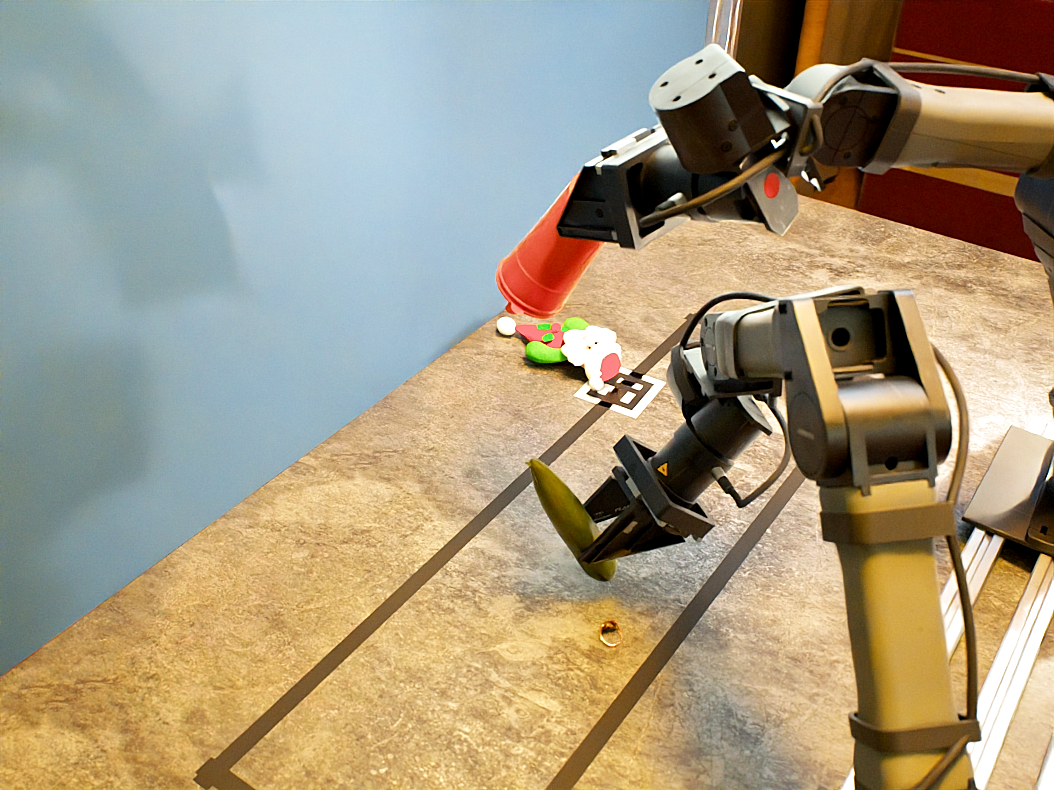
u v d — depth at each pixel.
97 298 0.881
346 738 0.892
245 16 0.905
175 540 1.063
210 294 0.985
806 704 0.927
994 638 0.990
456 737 0.894
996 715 0.890
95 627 0.986
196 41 0.872
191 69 0.878
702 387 0.931
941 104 0.753
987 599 1.029
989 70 0.805
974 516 1.072
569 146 1.437
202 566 1.051
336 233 1.102
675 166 0.798
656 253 1.582
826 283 1.517
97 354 0.901
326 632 0.985
